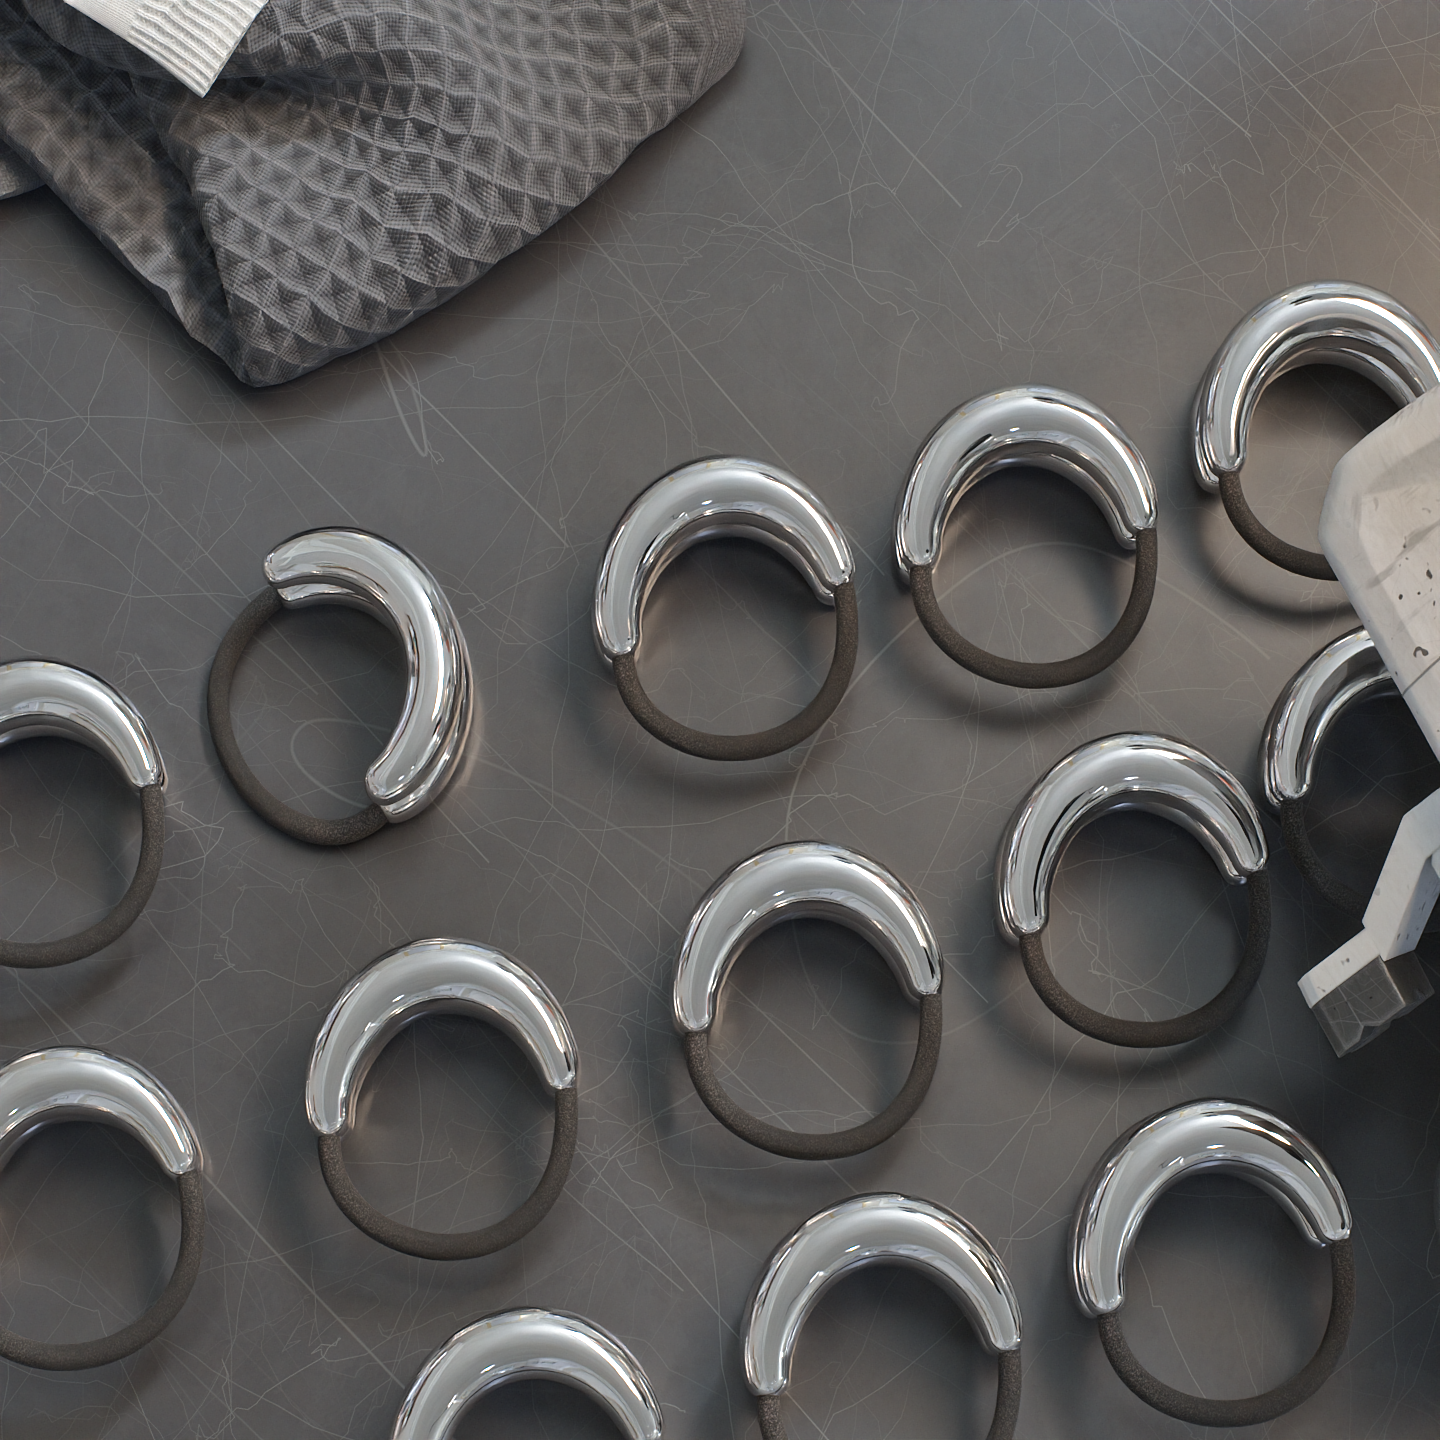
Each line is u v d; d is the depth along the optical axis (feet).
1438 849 2.195
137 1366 2.352
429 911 2.435
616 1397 2.271
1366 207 2.571
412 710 2.394
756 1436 2.334
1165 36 2.611
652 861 2.443
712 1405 2.340
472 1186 2.382
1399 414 2.164
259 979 2.424
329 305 2.493
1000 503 2.512
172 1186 2.385
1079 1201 2.343
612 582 2.417
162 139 2.548
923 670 2.478
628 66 2.559
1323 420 2.526
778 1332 2.278
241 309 2.492
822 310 2.554
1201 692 2.471
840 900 2.354
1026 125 2.592
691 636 2.487
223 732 2.458
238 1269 2.369
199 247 2.545
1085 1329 2.351
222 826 2.454
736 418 2.532
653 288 2.561
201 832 2.453
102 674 2.485
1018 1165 2.382
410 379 2.544
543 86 2.537
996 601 2.492
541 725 2.471
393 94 2.506
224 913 2.437
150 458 2.529
